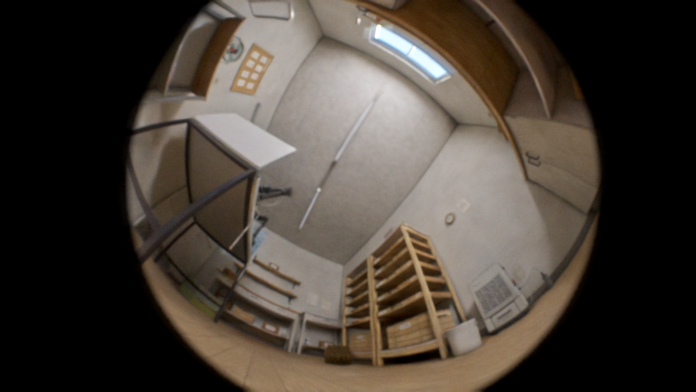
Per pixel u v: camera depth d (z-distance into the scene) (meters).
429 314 0.698
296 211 2.982
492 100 0.526
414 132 2.389
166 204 0.460
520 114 0.416
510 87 0.463
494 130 1.362
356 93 2.109
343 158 2.557
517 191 0.842
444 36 0.395
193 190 0.761
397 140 2.448
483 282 0.606
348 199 2.882
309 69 1.868
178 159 0.570
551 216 0.415
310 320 1.587
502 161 1.132
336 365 0.536
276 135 2.320
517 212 0.773
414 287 1.082
